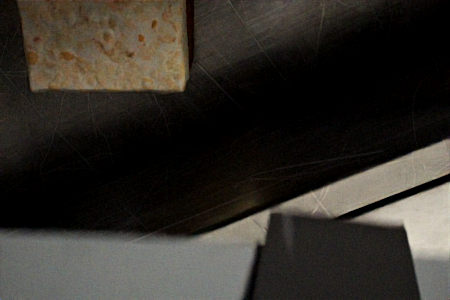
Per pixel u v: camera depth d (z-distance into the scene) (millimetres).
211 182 320
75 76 327
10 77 367
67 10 313
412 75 320
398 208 278
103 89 330
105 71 326
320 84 359
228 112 373
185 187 328
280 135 329
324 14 348
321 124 319
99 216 344
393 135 282
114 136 380
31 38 319
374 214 282
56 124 378
